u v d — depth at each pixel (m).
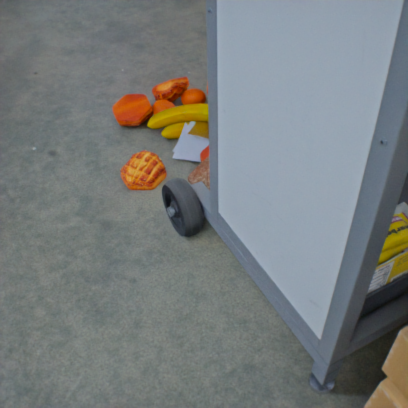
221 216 0.762
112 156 1.034
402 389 0.392
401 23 0.327
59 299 0.785
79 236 0.879
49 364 0.704
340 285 0.520
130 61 1.316
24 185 0.978
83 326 0.749
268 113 0.532
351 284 0.500
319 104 0.446
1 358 0.711
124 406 0.659
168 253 0.848
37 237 0.879
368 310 0.625
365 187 0.427
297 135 0.496
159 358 0.710
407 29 0.325
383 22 0.343
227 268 0.823
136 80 1.246
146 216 0.910
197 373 0.692
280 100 0.501
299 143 0.498
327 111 0.439
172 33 1.428
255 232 0.671
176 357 0.710
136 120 1.074
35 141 1.078
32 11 1.579
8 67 1.318
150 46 1.374
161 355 0.713
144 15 1.522
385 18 0.339
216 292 0.789
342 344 0.584
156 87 1.111
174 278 0.810
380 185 0.408
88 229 0.890
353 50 0.381
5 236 0.882
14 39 1.438
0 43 1.424
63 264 0.835
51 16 1.544
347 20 0.374
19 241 0.873
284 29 0.451
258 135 0.569
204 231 0.881
